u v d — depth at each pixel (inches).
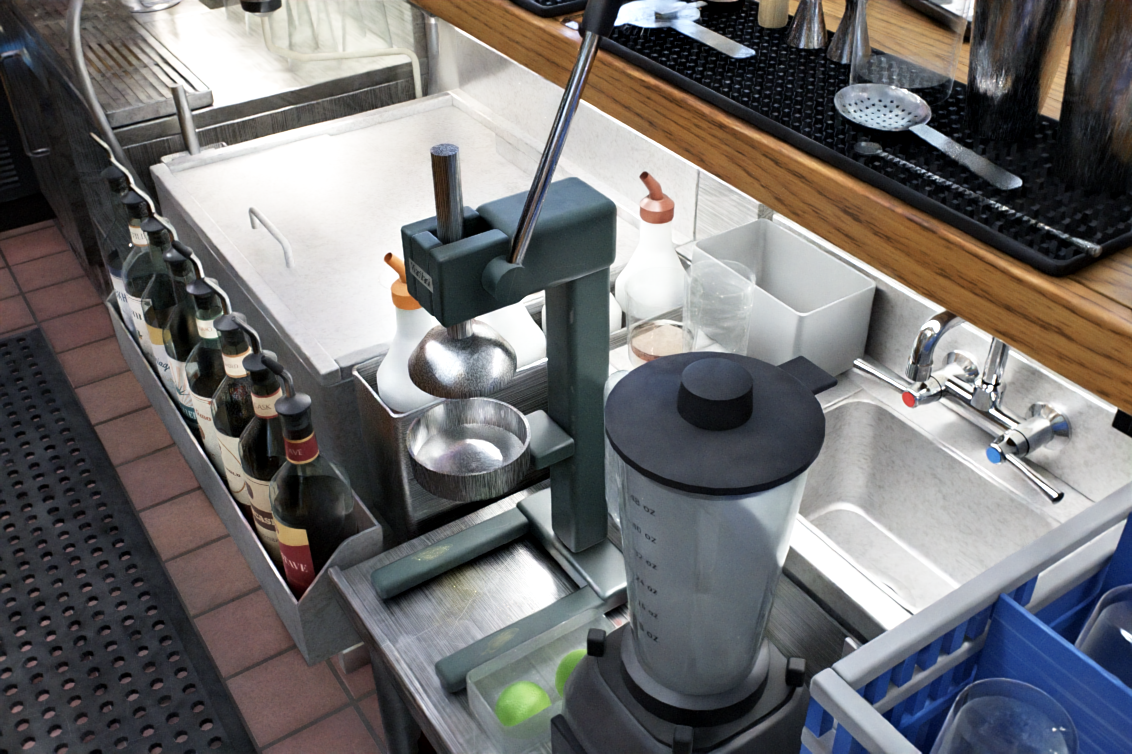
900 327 45.51
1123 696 22.61
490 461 40.00
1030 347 29.53
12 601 76.98
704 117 37.78
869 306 45.35
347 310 51.69
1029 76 32.86
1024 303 29.21
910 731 25.72
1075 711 23.87
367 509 47.86
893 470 45.77
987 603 24.53
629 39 42.44
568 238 36.17
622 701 32.83
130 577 78.15
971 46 33.70
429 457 40.63
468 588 45.74
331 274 54.28
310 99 73.33
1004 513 41.38
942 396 42.35
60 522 83.15
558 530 45.81
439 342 37.02
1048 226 30.55
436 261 33.84
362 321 50.94
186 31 81.09
